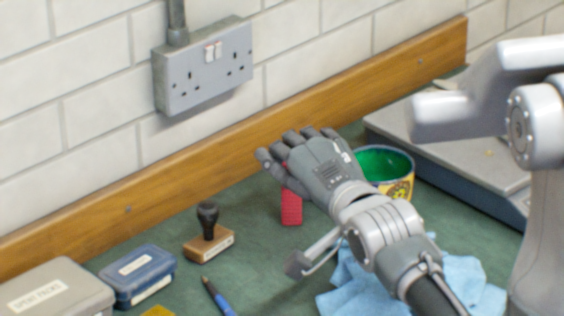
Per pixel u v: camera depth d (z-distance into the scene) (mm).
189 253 1689
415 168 1843
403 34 2047
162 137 1746
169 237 1742
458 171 1768
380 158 1801
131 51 1653
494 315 1585
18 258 1615
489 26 2211
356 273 1607
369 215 1494
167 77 1667
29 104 1566
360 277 1592
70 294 1546
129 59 1655
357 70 1970
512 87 845
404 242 1471
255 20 1795
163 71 1671
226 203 1811
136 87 1681
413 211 1497
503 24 2239
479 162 1772
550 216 842
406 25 2044
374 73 1998
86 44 1597
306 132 1665
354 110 1995
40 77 1564
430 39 2071
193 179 1791
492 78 833
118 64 1645
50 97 1585
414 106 867
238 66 1750
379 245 1478
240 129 1825
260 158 1662
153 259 1639
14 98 1547
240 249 1716
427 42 2068
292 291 1636
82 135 1644
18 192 1602
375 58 2002
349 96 1974
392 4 2000
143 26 1653
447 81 1950
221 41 1710
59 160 1631
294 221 1761
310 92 1912
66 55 1580
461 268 1655
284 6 1827
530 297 865
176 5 1649
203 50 1693
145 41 1664
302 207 1799
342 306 1566
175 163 1755
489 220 1764
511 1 2232
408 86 2073
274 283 1651
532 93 803
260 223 1767
